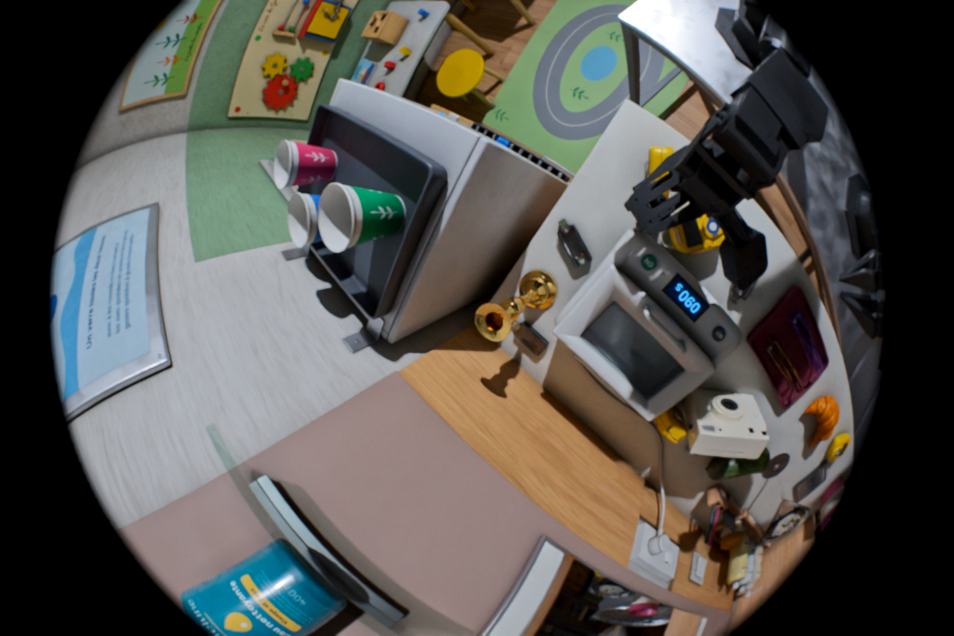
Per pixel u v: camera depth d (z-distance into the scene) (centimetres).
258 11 38.5
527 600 17.7
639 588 21.2
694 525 35.7
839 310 17.5
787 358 20.5
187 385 20.3
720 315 22.5
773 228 21.2
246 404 24.0
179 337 22.8
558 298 43.8
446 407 37.1
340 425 26.8
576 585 20.4
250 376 26.5
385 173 29.9
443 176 24.9
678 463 37.8
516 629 14.3
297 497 18.8
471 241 36.0
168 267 26.9
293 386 29.1
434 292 38.6
